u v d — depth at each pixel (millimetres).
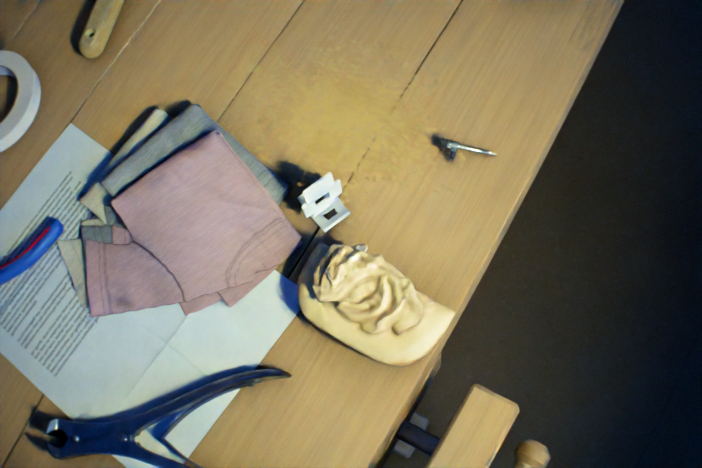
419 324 644
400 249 702
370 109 748
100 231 719
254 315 691
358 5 790
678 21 1788
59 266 720
